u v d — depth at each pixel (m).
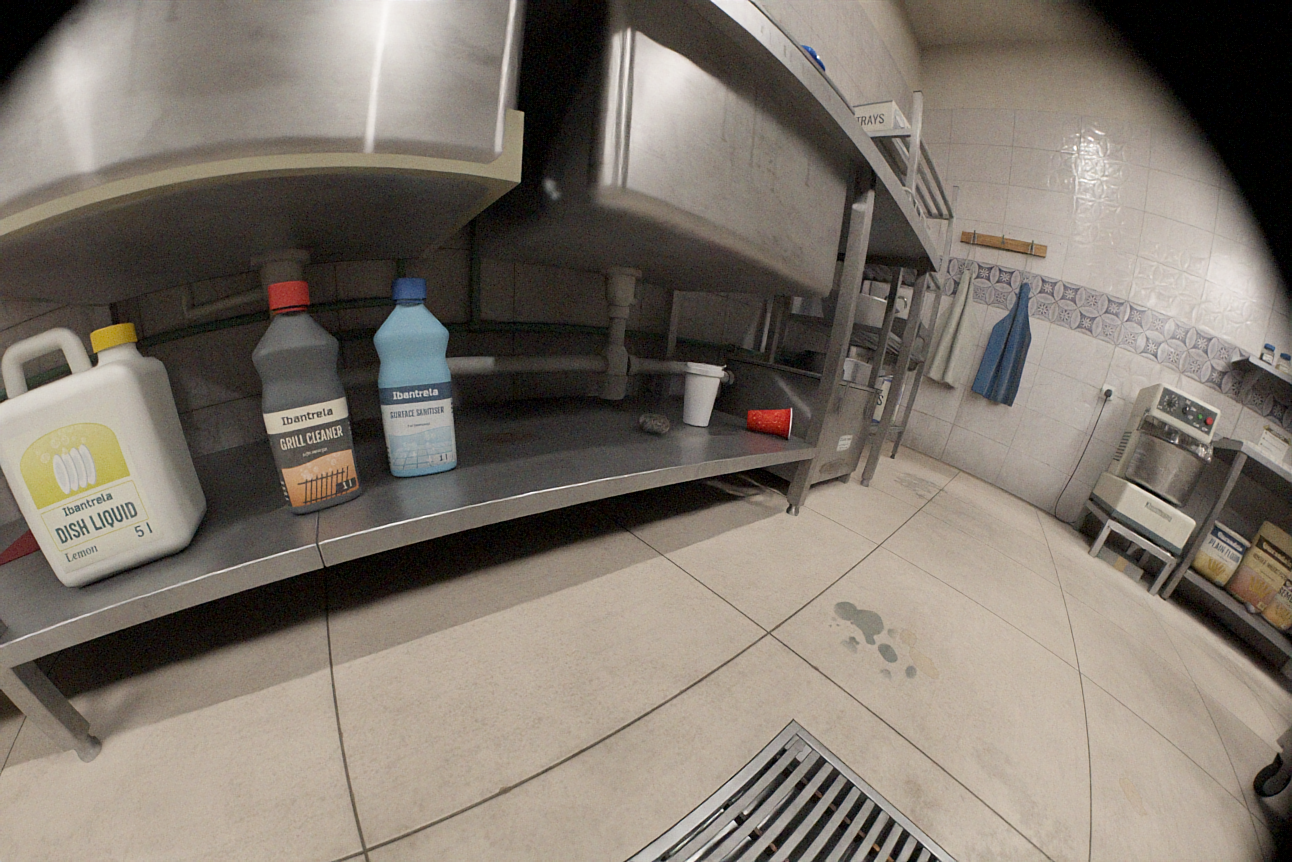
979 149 1.024
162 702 0.332
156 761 0.268
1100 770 0.263
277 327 0.279
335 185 0.227
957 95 0.901
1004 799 0.282
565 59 0.274
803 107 0.355
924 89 1.036
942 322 1.805
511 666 0.478
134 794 0.227
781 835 0.349
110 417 0.192
